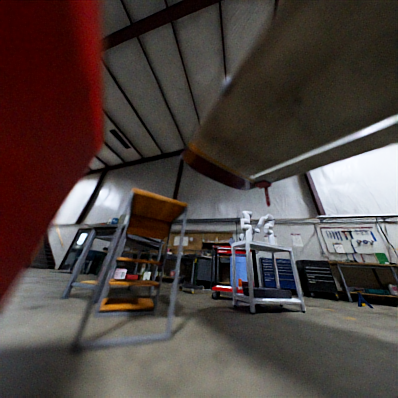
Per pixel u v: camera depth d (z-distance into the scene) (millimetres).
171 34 4519
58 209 576
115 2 4117
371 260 3988
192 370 603
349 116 756
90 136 621
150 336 816
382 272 3814
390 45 503
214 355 726
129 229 1606
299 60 572
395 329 1432
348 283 3884
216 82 5461
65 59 337
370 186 5180
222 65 5007
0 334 762
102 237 1942
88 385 488
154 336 820
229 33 4299
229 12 3950
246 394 503
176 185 7427
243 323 1247
